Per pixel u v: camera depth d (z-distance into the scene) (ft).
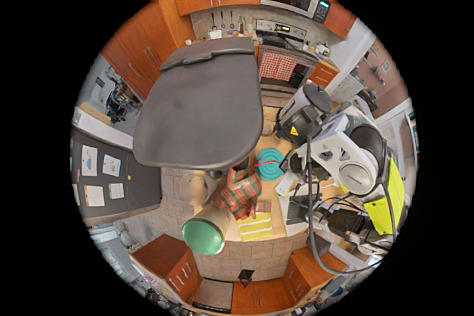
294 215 1.064
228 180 0.997
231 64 0.342
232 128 0.276
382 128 0.912
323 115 0.718
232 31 2.093
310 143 0.323
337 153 0.222
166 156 0.258
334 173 0.267
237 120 0.281
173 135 0.271
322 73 2.731
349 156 0.192
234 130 0.274
